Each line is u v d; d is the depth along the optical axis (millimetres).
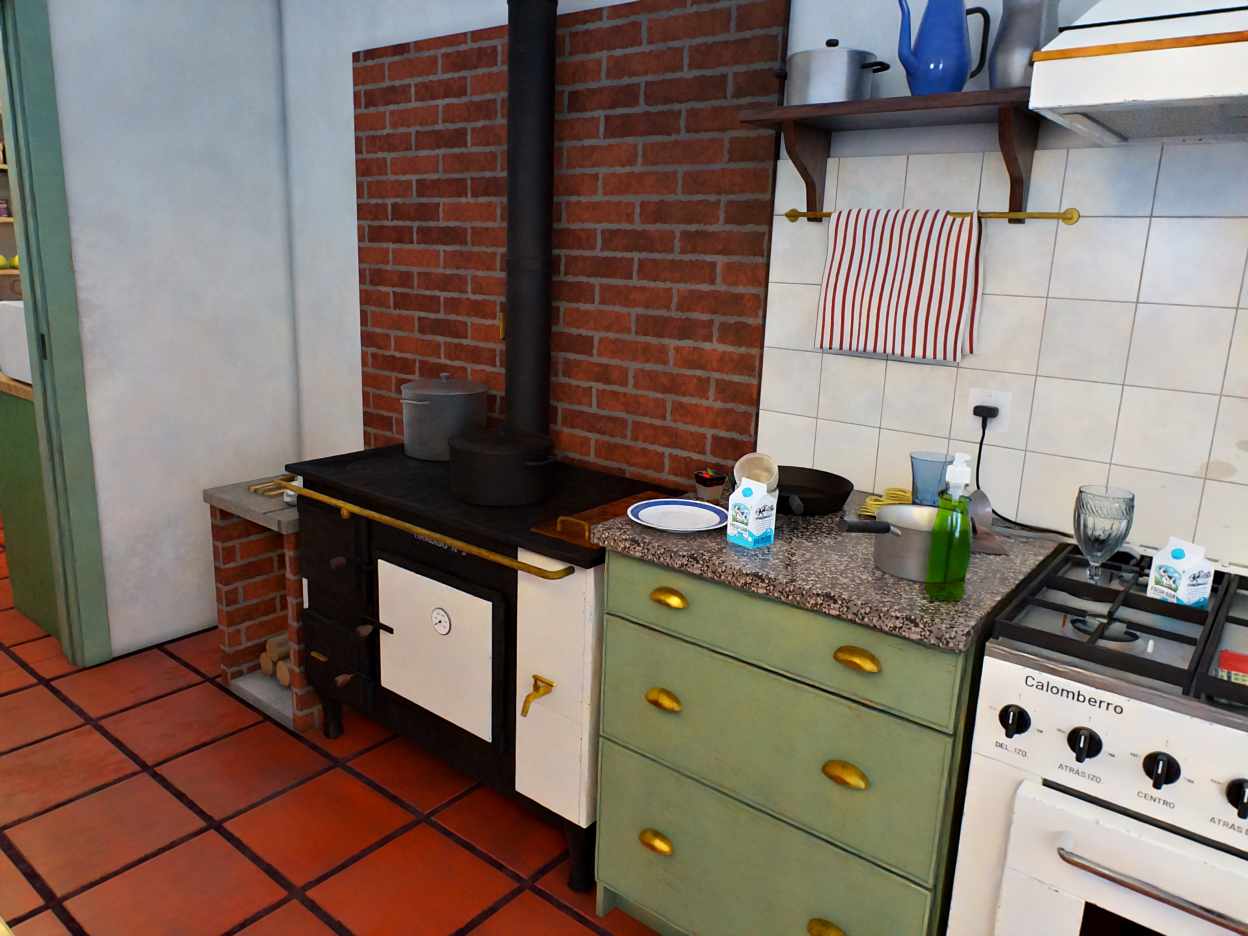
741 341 2115
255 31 3058
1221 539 1582
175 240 2967
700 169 2114
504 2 2459
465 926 1899
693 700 1653
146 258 2905
